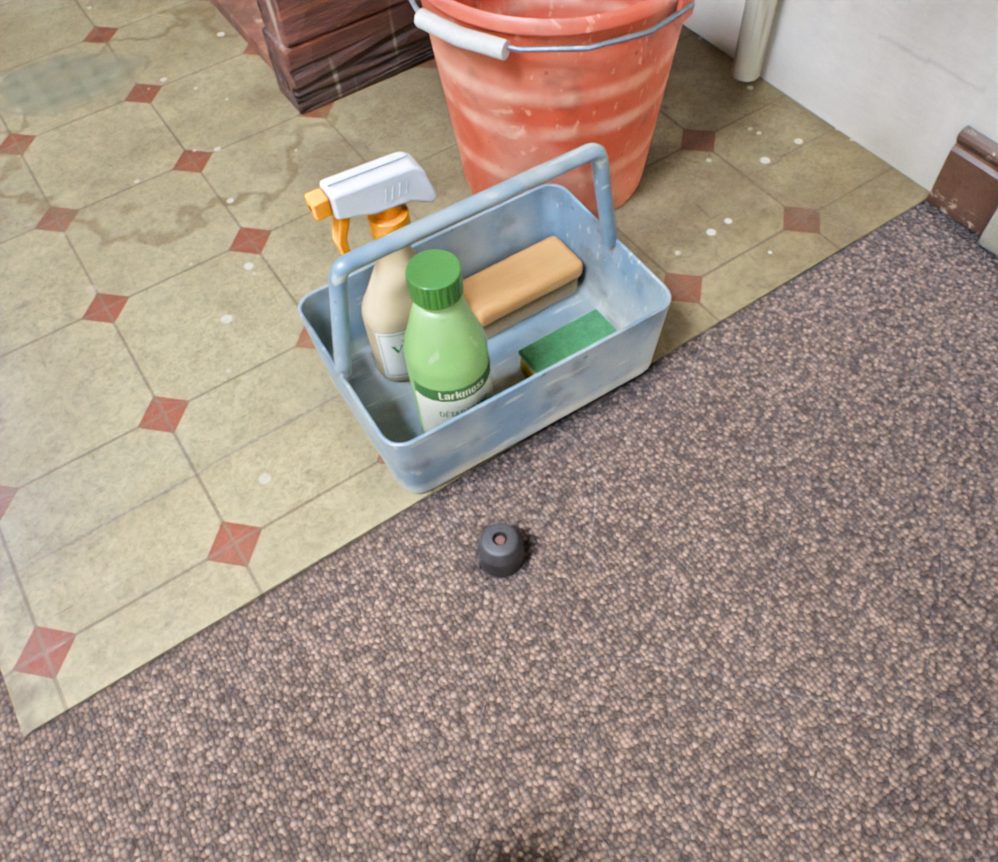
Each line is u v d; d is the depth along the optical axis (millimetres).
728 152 948
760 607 658
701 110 991
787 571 673
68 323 852
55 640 666
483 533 667
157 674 651
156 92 1061
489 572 679
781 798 582
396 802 592
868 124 922
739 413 758
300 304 723
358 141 989
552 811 584
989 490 704
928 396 759
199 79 1072
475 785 596
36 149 1009
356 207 615
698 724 611
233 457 754
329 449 754
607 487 723
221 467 748
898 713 609
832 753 596
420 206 923
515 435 730
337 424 768
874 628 644
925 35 814
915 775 586
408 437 753
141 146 1003
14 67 1105
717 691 624
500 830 579
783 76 990
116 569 698
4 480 752
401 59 1045
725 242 871
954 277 835
